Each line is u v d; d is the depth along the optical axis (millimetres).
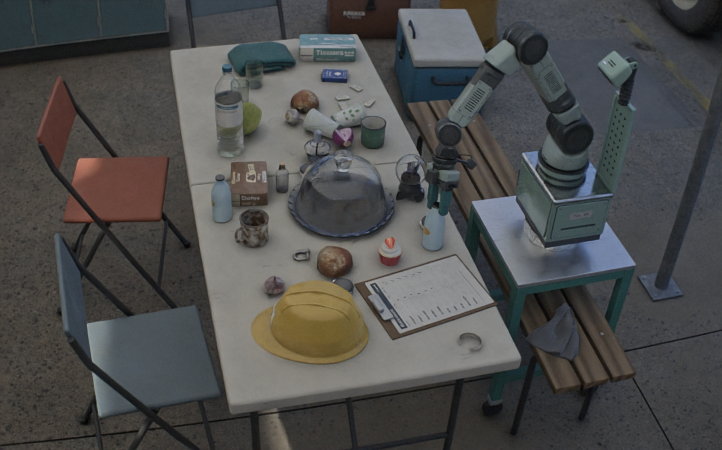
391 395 3191
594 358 2739
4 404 3026
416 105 3825
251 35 5202
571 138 2648
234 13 5419
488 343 2372
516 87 4876
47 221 3825
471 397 3184
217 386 2572
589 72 5061
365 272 2568
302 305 2264
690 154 4466
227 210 2686
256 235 2596
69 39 4844
